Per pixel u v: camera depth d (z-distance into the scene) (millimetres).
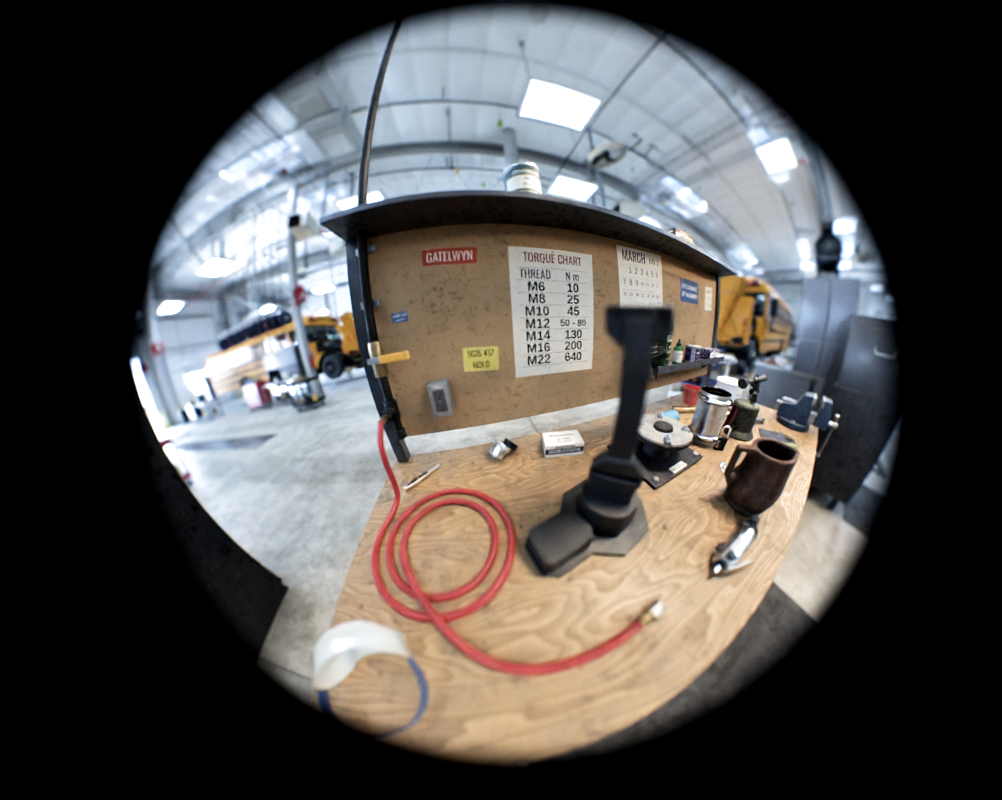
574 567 248
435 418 570
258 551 449
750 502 203
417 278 436
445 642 132
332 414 3090
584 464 519
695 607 119
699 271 658
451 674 88
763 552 128
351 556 731
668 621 118
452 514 384
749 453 238
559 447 556
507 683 82
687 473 393
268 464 1374
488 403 599
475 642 137
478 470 537
